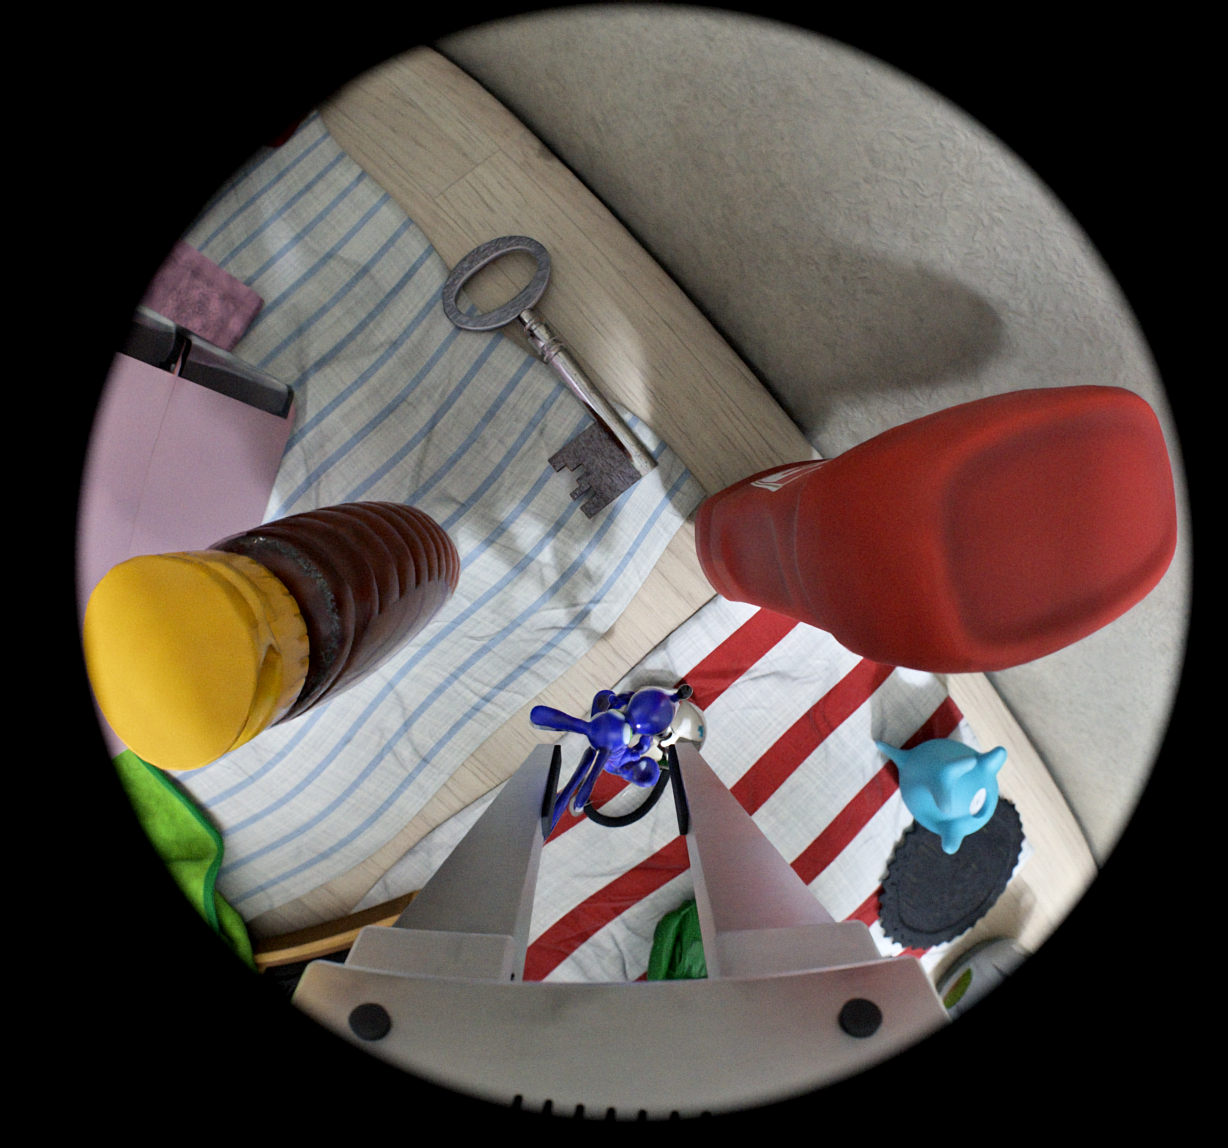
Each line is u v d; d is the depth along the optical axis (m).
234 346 0.197
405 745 0.221
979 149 0.089
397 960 0.075
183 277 0.186
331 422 0.207
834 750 0.257
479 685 0.224
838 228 0.141
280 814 0.213
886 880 0.266
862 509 0.082
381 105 0.198
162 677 0.075
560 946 0.240
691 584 0.239
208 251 0.190
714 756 0.246
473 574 0.221
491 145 0.209
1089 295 0.094
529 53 0.169
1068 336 0.107
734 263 0.192
